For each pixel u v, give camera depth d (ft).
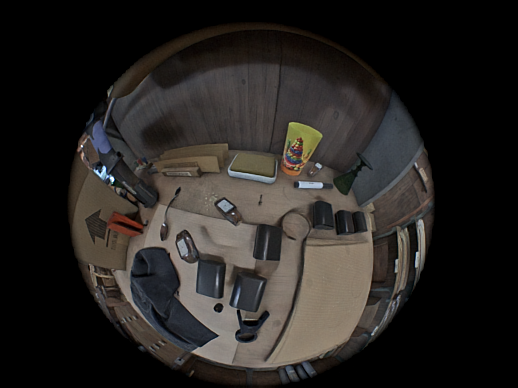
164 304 0.227
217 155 0.719
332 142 0.628
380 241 1.646
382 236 1.541
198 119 0.654
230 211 0.513
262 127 0.716
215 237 0.541
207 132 0.804
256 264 0.484
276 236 0.470
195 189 0.730
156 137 0.758
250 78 0.313
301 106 0.453
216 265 0.382
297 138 0.487
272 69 0.217
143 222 0.571
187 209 0.644
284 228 0.582
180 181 0.783
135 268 0.277
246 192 0.710
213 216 0.621
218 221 0.589
